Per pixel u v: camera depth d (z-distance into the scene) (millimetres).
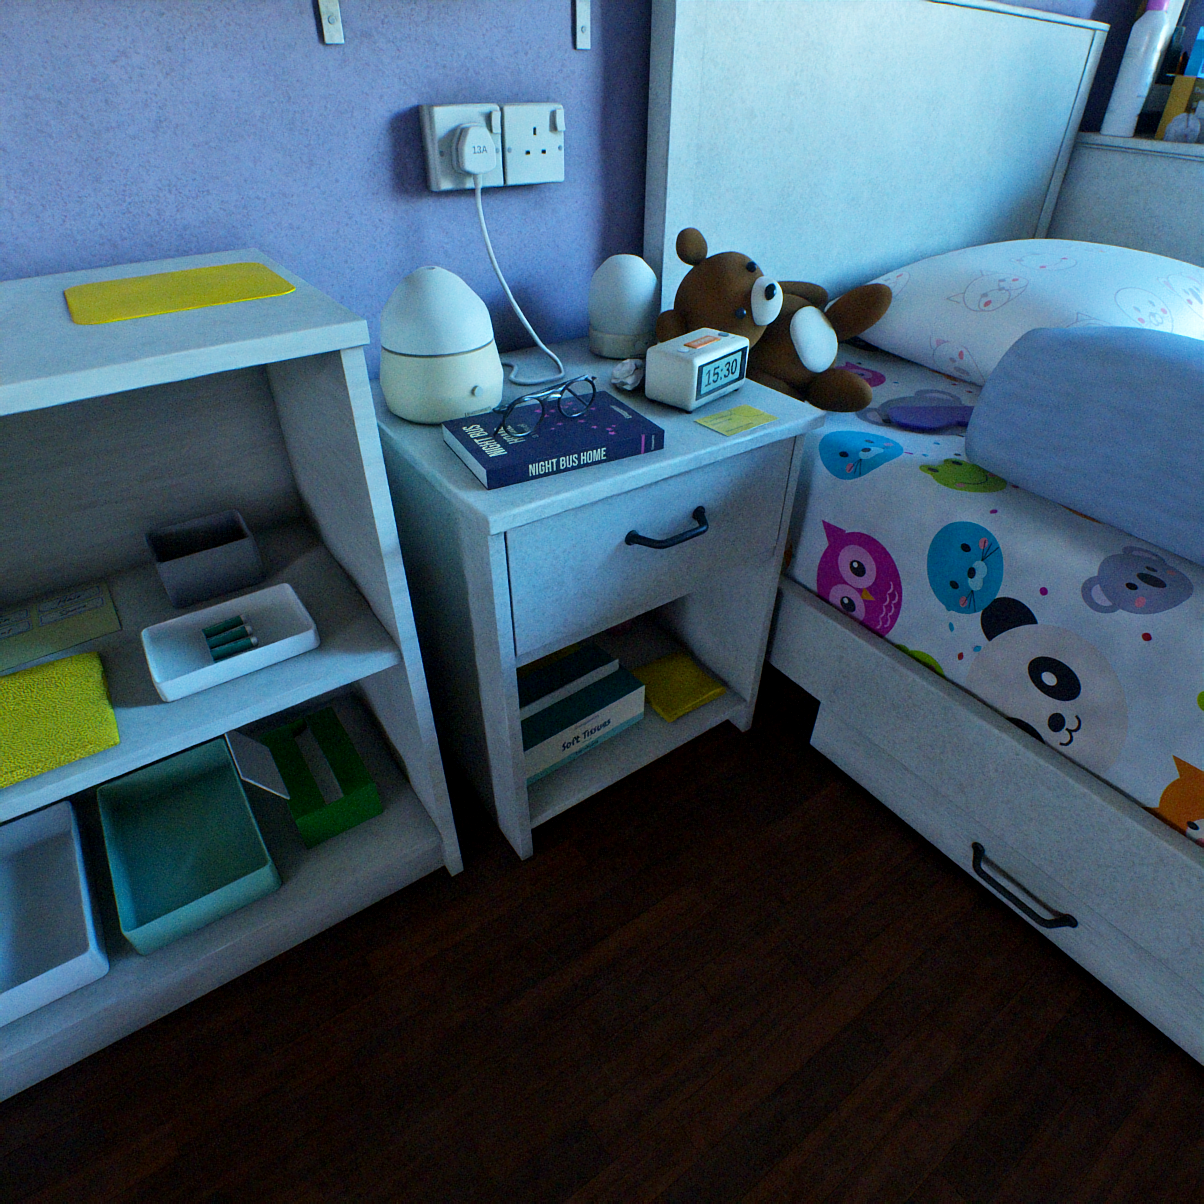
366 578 737
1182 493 683
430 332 733
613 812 1047
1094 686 756
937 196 1298
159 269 666
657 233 1007
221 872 853
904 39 1070
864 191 1184
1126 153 1418
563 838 1010
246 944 801
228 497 854
